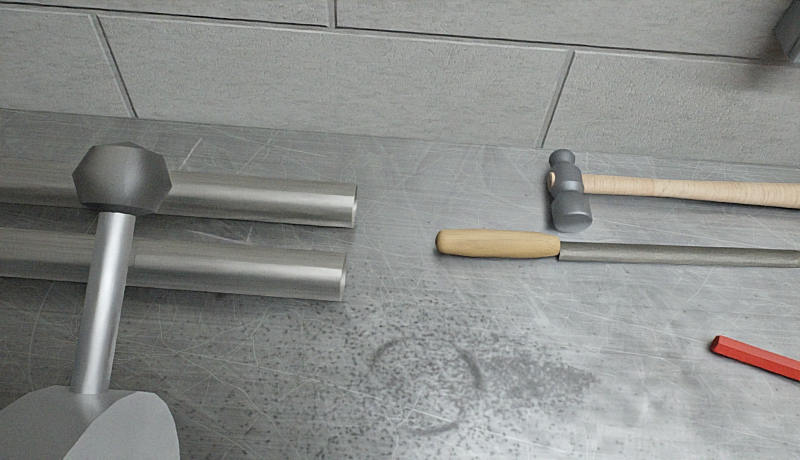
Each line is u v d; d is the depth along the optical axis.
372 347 0.495
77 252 0.491
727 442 0.460
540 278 0.545
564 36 0.562
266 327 0.501
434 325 0.510
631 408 0.473
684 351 0.506
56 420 0.192
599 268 0.555
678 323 0.523
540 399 0.474
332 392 0.469
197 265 0.490
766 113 0.621
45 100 0.665
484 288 0.535
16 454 0.177
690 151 0.670
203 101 0.653
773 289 0.550
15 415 0.193
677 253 0.560
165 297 0.514
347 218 0.544
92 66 0.623
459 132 0.667
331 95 0.635
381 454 0.442
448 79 0.610
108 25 0.582
